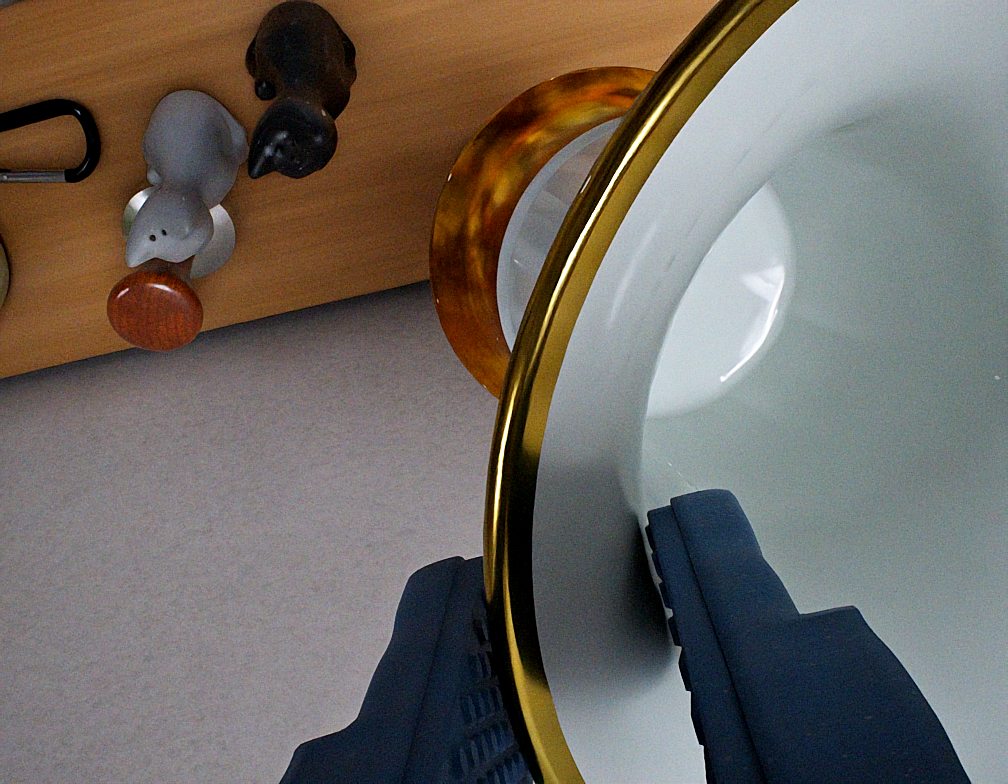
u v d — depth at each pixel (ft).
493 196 0.892
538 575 0.340
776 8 0.297
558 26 1.570
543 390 0.317
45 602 1.471
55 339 1.875
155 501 1.589
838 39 0.321
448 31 1.561
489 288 0.887
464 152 0.925
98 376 1.901
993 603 0.552
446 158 1.700
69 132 1.615
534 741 0.350
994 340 0.626
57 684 1.347
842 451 0.719
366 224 1.770
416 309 1.838
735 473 0.749
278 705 1.244
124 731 1.264
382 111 1.637
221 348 1.881
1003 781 0.476
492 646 0.342
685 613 0.307
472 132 1.674
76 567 1.514
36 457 1.748
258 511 1.518
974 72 0.407
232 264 1.801
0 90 1.559
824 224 0.789
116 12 1.498
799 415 0.786
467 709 0.306
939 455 0.648
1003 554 0.570
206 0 1.499
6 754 1.275
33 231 1.725
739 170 0.340
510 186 0.875
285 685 1.264
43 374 1.949
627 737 0.381
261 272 1.817
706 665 0.274
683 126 0.304
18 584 1.513
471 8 1.541
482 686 0.344
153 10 1.502
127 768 1.221
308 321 1.886
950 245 0.642
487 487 0.326
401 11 1.535
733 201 0.357
